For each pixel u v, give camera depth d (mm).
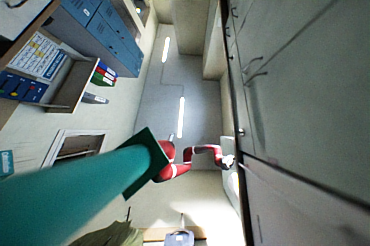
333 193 189
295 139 243
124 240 617
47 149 923
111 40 1129
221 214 990
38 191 126
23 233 104
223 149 1476
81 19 827
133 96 2212
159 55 3065
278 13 307
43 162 897
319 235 195
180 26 2305
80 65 1101
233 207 1084
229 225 877
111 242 605
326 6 194
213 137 2334
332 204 178
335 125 176
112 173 224
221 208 1066
